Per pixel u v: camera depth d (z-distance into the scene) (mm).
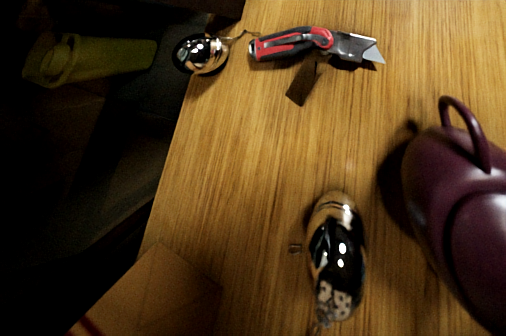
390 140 150
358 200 144
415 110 151
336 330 128
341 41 168
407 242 131
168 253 165
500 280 68
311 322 132
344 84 170
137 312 130
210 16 230
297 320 134
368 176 147
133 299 136
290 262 144
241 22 217
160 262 158
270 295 142
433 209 89
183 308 136
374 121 156
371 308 126
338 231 109
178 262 160
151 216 181
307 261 107
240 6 214
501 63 145
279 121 175
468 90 146
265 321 138
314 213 125
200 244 163
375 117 157
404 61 163
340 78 172
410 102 153
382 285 128
